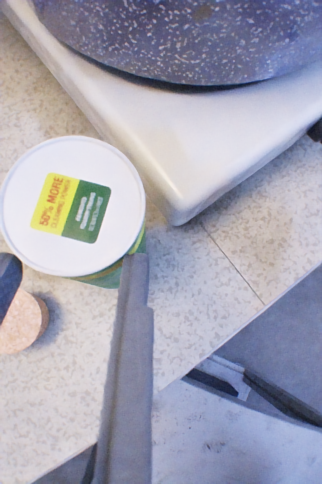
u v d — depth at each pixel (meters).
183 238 0.331
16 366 0.303
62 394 0.300
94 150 0.156
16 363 0.303
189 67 0.228
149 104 0.263
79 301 0.316
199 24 0.188
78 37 0.231
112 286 0.272
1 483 0.281
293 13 0.178
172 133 0.259
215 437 0.378
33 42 0.309
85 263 0.146
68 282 0.319
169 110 0.263
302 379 1.162
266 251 0.332
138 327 0.116
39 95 0.354
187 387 0.388
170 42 0.206
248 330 1.187
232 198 0.341
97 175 0.154
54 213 0.150
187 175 0.254
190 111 0.263
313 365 1.173
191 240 0.331
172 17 0.184
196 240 0.331
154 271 0.324
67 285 0.318
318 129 0.295
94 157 0.156
